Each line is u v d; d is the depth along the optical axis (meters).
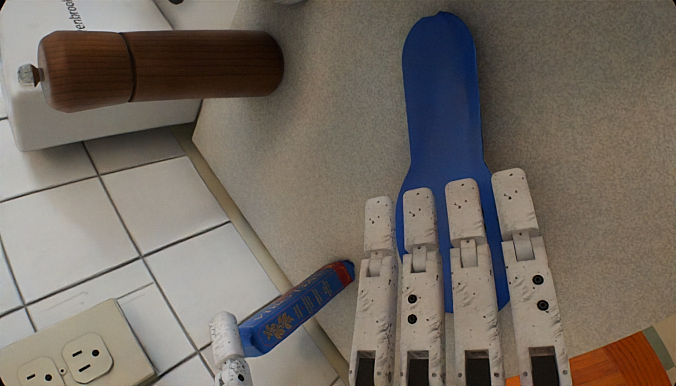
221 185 0.422
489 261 0.122
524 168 0.182
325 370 0.343
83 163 0.333
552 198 0.177
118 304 0.278
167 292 0.307
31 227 0.270
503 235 0.127
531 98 0.170
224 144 0.358
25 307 0.235
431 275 0.128
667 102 0.131
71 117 0.286
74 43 0.158
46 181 0.300
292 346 0.341
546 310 0.100
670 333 0.826
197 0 0.354
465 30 0.168
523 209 0.124
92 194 0.320
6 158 0.287
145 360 0.248
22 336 0.220
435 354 0.110
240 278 0.356
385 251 0.149
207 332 0.305
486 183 0.182
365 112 0.237
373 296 0.135
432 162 0.205
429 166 0.207
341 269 0.281
